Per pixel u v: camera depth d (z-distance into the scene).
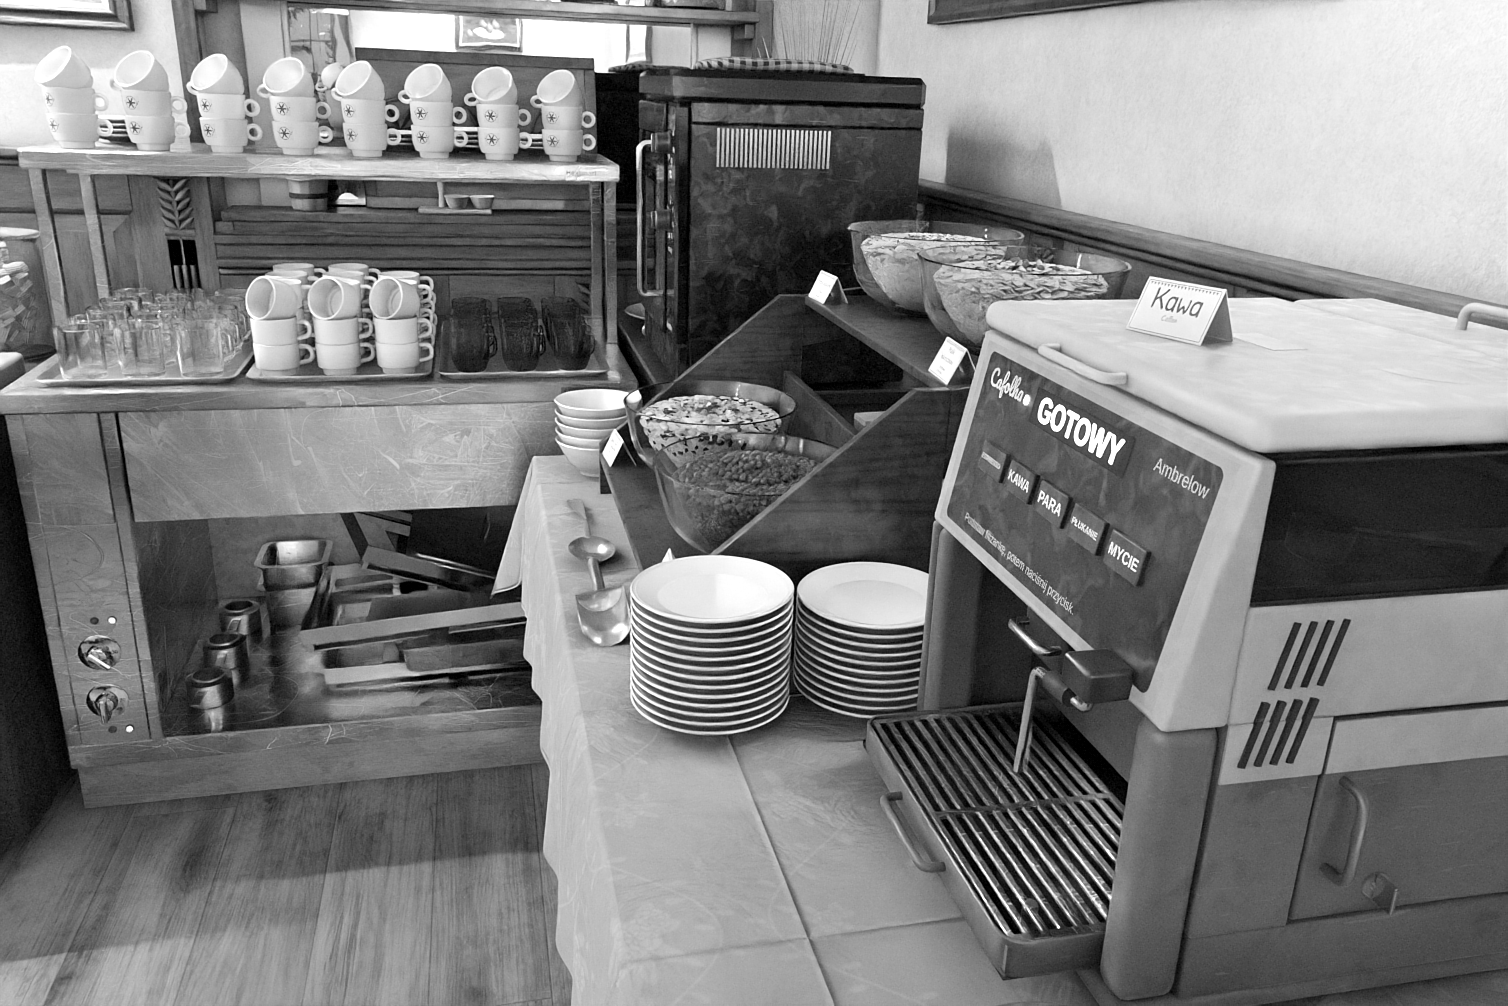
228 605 2.761
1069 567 0.875
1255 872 0.808
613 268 2.520
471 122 2.842
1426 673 0.782
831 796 1.108
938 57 2.530
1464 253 1.219
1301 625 0.744
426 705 2.441
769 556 1.318
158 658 2.360
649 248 2.405
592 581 1.493
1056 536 0.898
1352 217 1.368
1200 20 1.632
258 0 2.671
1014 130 2.194
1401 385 0.774
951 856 0.924
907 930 0.936
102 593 2.173
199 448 2.126
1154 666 0.764
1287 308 1.051
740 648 1.145
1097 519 0.841
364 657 2.633
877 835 1.053
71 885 2.107
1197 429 0.761
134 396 2.060
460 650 2.466
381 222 2.750
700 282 2.065
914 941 0.924
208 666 2.558
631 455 1.861
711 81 1.953
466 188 2.872
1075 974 0.896
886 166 2.072
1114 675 0.777
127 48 2.547
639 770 1.139
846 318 1.687
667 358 2.220
